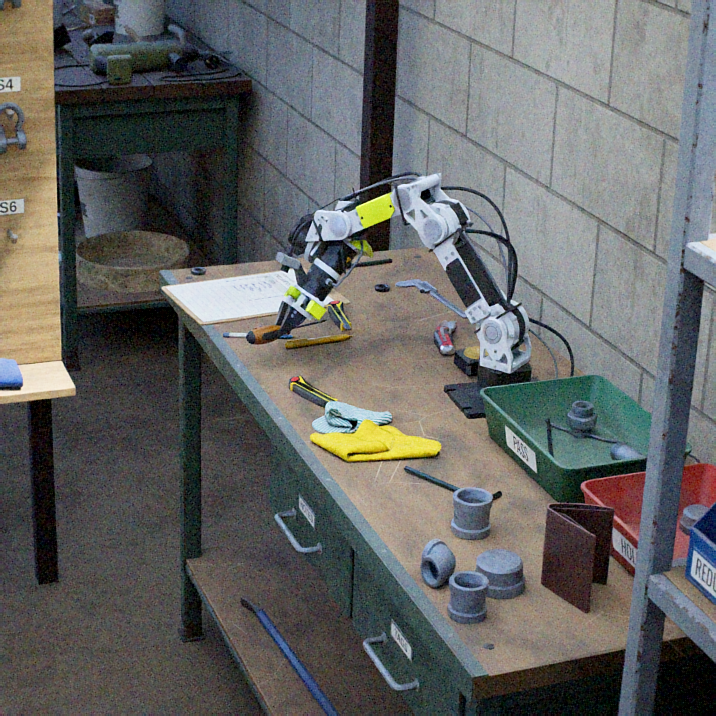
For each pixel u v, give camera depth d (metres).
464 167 3.662
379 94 3.812
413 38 3.860
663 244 2.896
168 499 4.356
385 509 2.511
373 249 3.945
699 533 1.930
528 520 2.494
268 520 4.270
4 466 4.495
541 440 2.751
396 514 2.497
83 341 5.358
